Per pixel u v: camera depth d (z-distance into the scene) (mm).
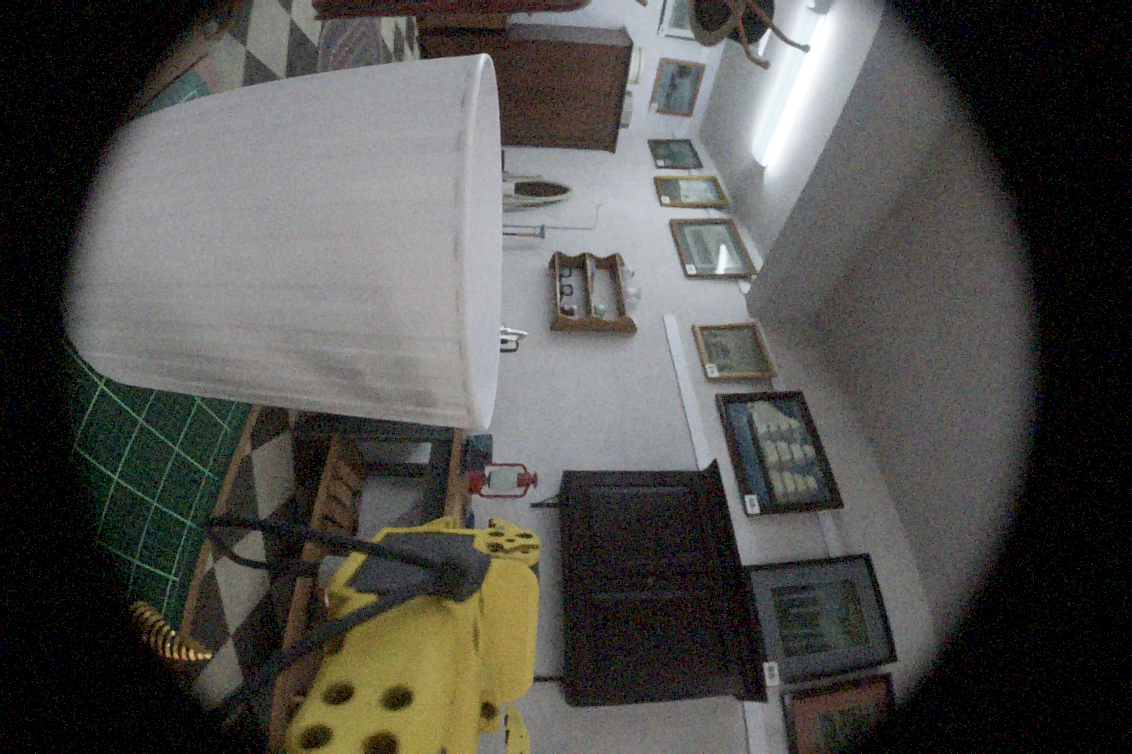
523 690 125
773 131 3283
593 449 2488
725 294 3344
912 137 2028
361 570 92
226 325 209
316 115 198
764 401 2710
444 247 191
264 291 200
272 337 212
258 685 60
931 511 2078
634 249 3607
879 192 2318
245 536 1519
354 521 2066
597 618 1760
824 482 2371
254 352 218
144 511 296
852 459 2532
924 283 2187
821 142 2778
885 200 2360
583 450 2481
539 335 2981
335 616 82
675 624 1754
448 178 187
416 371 220
